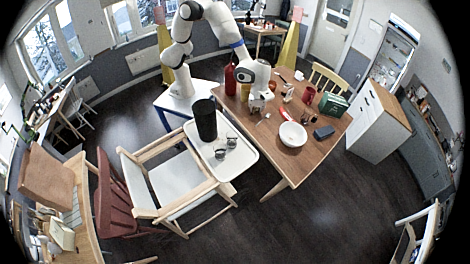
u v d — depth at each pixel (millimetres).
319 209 1062
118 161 1367
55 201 283
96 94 1877
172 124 1714
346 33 1822
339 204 1057
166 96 1014
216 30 517
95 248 317
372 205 951
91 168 681
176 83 921
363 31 1432
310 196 1155
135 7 1487
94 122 1756
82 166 559
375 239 676
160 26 1354
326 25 2113
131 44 1818
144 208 433
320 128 693
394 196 910
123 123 1732
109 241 801
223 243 938
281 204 1134
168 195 691
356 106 1491
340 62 2242
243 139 694
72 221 345
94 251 298
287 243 905
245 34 2822
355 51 1816
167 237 941
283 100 855
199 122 575
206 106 632
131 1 1364
